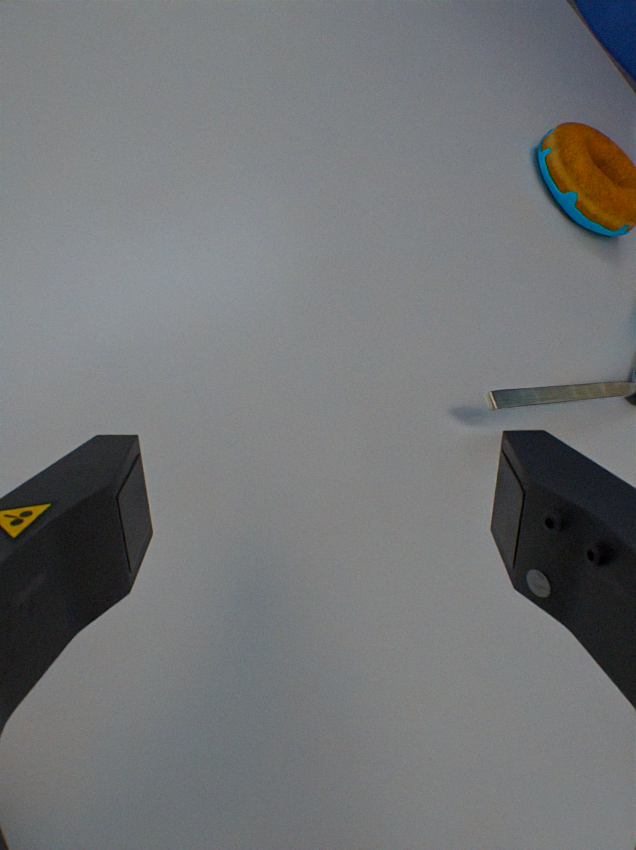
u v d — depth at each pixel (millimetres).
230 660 199
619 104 677
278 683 204
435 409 302
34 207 230
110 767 169
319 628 220
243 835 179
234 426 236
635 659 101
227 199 286
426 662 238
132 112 277
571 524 111
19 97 247
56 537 109
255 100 329
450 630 251
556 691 268
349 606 230
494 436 318
